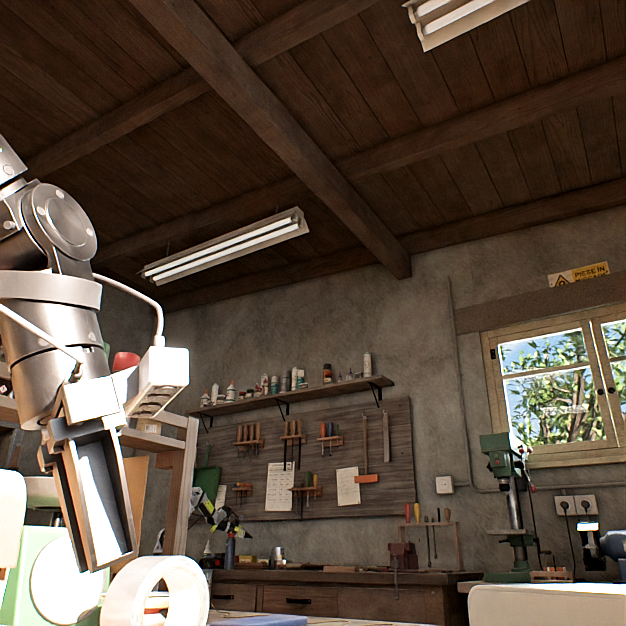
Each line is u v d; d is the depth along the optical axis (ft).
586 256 9.323
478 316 9.990
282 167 9.625
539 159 9.007
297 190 9.611
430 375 10.098
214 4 6.741
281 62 7.499
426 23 5.566
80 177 10.283
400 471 9.613
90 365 1.067
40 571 2.570
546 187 9.681
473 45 7.060
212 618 3.294
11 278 1.055
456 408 9.582
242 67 6.865
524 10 6.555
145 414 1.260
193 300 14.518
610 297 8.833
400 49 7.181
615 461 7.865
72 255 1.135
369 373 10.598
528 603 3.366
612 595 2.885
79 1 6.820
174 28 5.980
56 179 10.391
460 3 5.364
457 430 9.424
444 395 9.798
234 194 10.482
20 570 2.507
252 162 9.549
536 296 9.525
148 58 7.579
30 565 2.549
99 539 0.967
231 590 8.540
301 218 9.519
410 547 7.113
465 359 9.835
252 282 13.490
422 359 10.314
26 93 8.347
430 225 11.059
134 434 4.081
